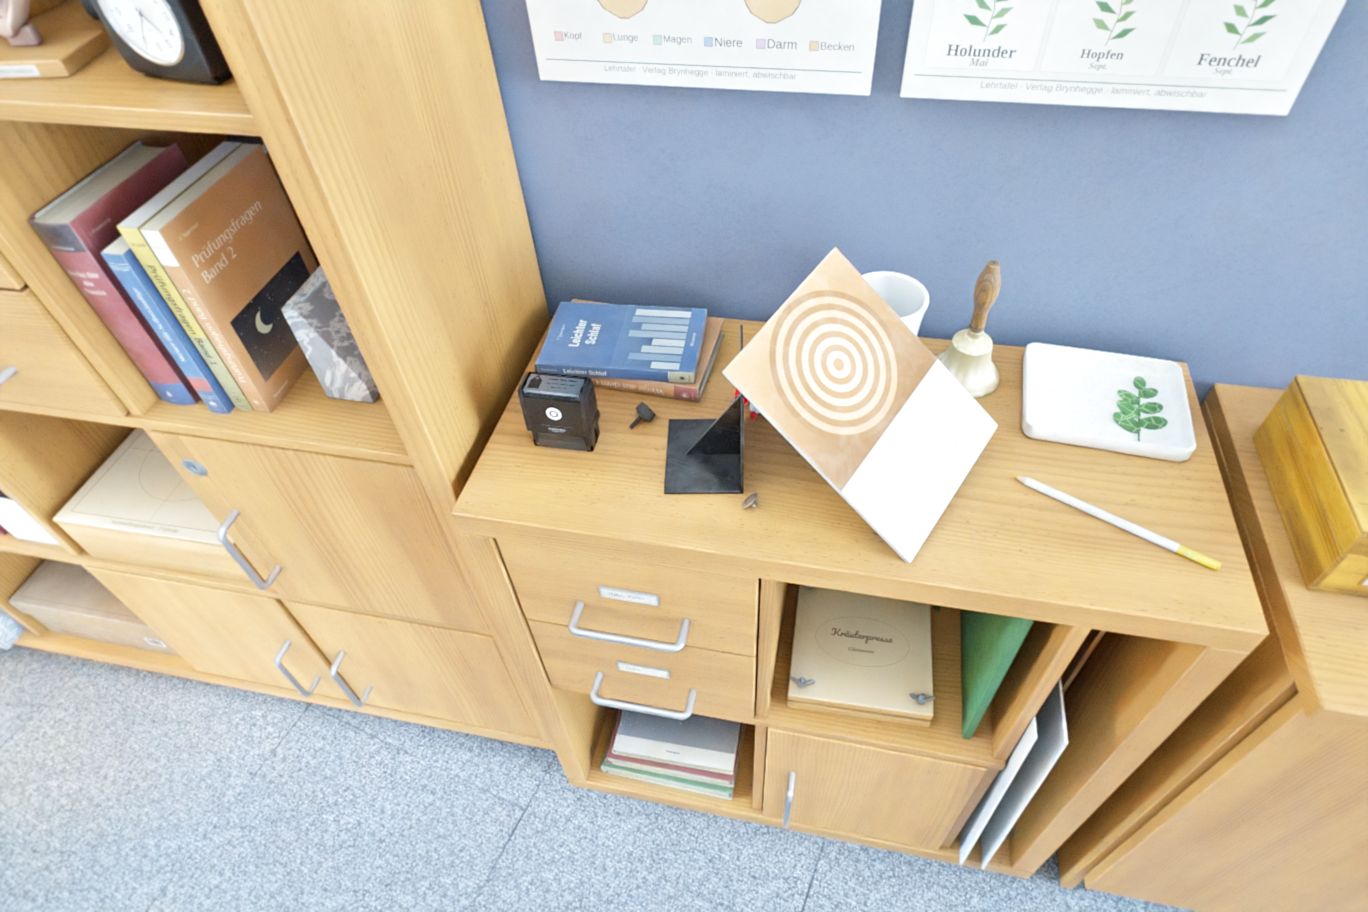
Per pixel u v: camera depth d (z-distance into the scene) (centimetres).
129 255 76.3
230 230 81.9
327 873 134.7
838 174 88.5
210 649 142.2
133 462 124.9
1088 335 97.1
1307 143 76.4
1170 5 68.7
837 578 78.0
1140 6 69.2
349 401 92.1
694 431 89.8
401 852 136.5
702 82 82.0
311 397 92.8
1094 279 91.4
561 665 107.0
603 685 109.0
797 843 134.8
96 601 149.5
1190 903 116.7
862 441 77.4
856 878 130.8
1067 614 74.6
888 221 91.4
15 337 84.2
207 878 135.0
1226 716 85.5
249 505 100.5
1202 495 81.2
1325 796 85.4
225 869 135.8
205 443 91.9
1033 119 79.9
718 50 79.3
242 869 135.7
